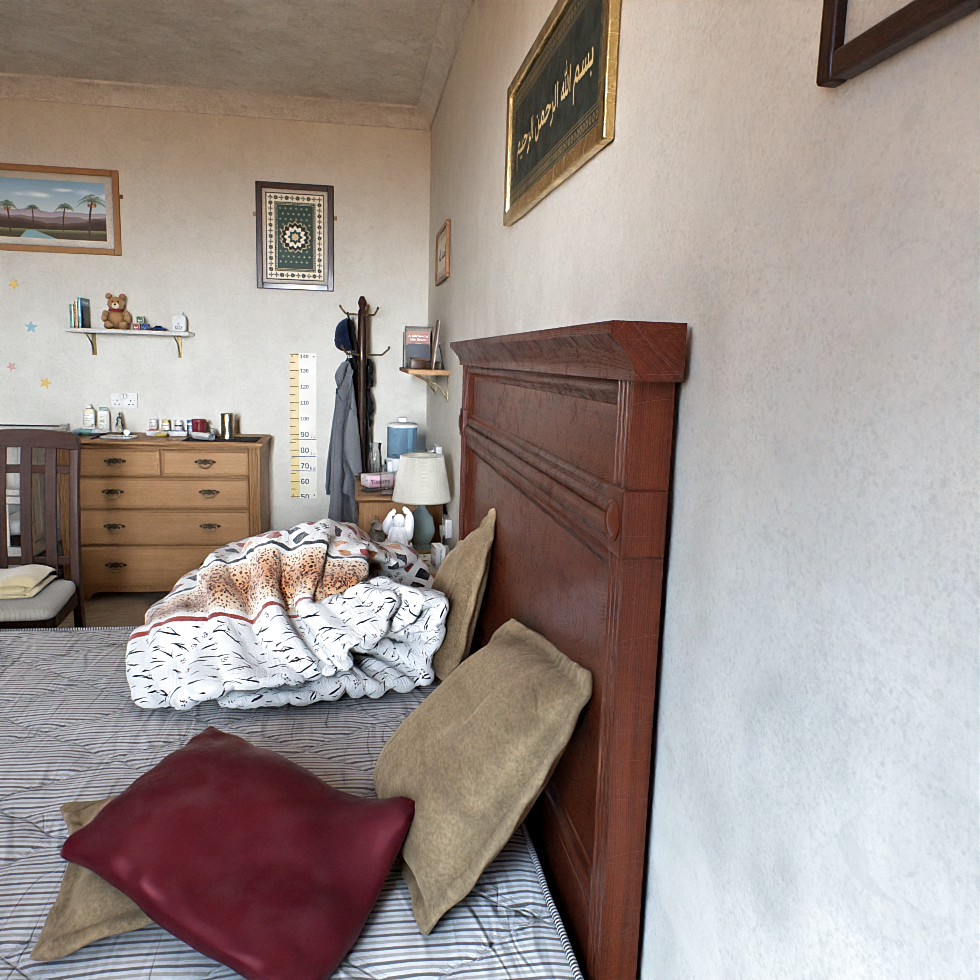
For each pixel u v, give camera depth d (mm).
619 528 1119
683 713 1119
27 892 1383
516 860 1513
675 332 1054
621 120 1392
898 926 675
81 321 4695
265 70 4342
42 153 4680
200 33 3863
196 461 4603
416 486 3429
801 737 823
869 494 715
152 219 4827
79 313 4680
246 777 1403
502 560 2193
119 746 1901
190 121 4773
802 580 822
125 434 4730
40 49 4137
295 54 4096
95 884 1289
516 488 1986
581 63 1595
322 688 2106
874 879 706
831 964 770
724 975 992
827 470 779
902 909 670
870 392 715
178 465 4595
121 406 4941
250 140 4839
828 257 779
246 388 5066
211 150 4815
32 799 1669
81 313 4694
